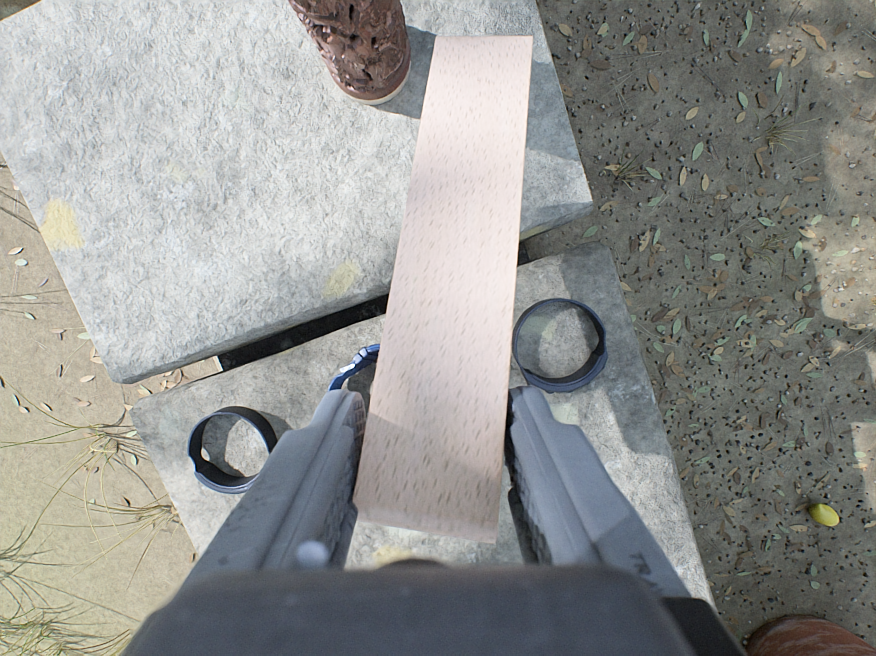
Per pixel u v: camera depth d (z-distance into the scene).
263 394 0.303
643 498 0.302
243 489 0.298
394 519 0.096
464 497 0.095
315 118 0.270
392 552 0.320
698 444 1.028
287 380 0.300
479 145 0.130
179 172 0.280
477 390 0.104
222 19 0.262
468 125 0.133
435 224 0.121
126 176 0.282
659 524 0.305
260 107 0.270
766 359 0.990
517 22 0.255
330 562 0.080
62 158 0.282
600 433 0.296
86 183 0.284
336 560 0.081
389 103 0.266
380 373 0.107
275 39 0.263
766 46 0.882
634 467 0.299
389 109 0.267
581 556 0.057
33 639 1.213
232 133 0.274
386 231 0.280
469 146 0.130
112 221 0.288
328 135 0.271
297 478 0.074
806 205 0.928
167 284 0.293
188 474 0.317
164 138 0.276
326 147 0.272
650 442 0.295
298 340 0.373
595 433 0.296
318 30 0.193
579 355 0.287
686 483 1.052
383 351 0.109
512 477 0.107
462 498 0.095
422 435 0.101
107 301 0.297
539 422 0.091
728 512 1.058
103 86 0.273
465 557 0.317
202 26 0.263
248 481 0.301
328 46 0.207
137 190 0.283
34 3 0.291
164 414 0.309
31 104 0.277
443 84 0.140
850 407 1.000
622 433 0.295
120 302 0.297
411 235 0.121
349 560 0.323
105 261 0.292
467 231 0.120
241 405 0.305
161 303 0.296
